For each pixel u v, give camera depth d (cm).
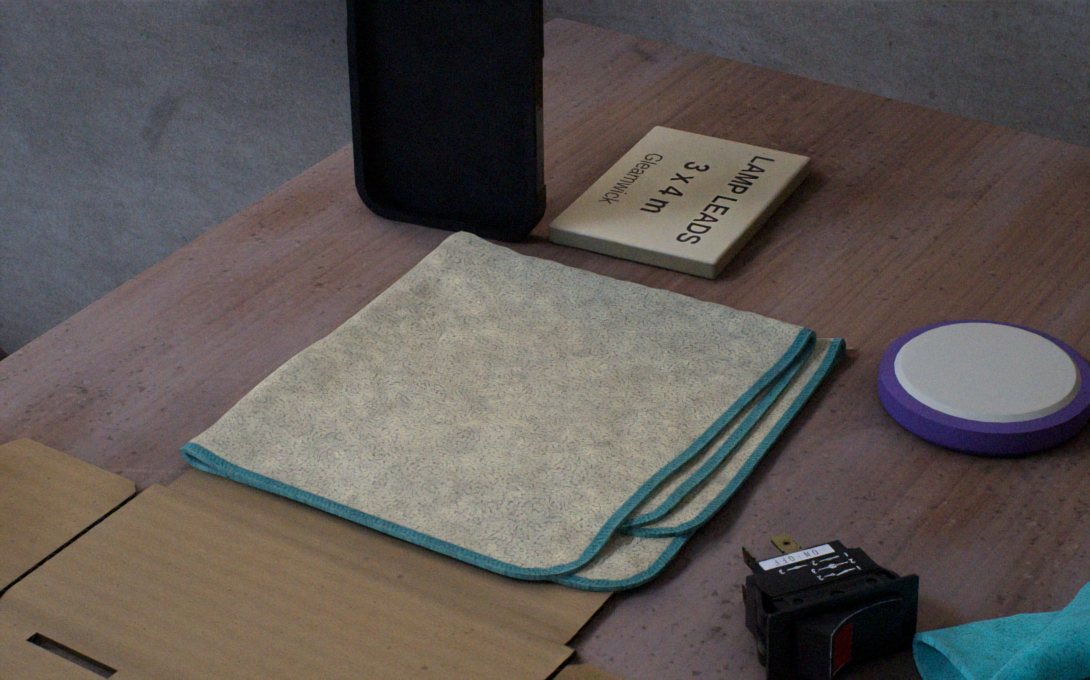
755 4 112.3
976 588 67.7
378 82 87.0
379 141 88.4
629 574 67.9
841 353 79.2
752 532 70.5
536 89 83.5
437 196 88.5
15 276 156.2
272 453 73.4
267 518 71.1
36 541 70.1
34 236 153.0
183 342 81.1
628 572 68.0
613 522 69.3
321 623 66.4
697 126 95.8
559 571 67.8
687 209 87.5
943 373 75.7
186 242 144.3
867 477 72.9
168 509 71.5
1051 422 73.4
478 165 87.0
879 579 64.4
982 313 81.9
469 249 84.1
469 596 67.4
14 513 71.5
